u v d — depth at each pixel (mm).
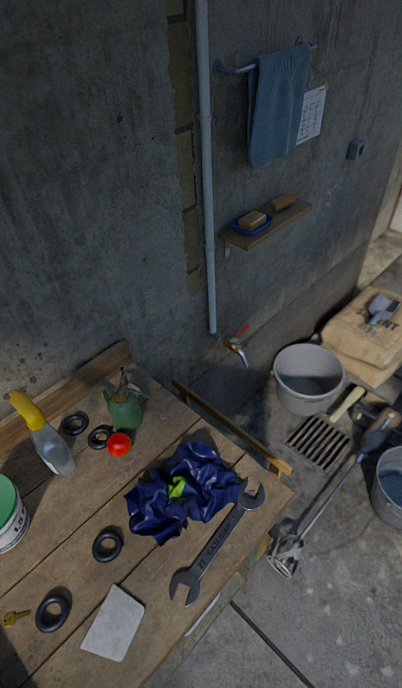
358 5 1169
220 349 1611
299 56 977
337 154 1519
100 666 690
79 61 690
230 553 808
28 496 898
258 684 1317
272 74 933
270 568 1550
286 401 1983
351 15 1168
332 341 2023
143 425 1019
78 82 706
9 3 582
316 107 1266
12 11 589
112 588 765
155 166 921
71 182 790
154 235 1027
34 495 899
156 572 788
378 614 1441
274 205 1262
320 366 2093
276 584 1512
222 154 1062
